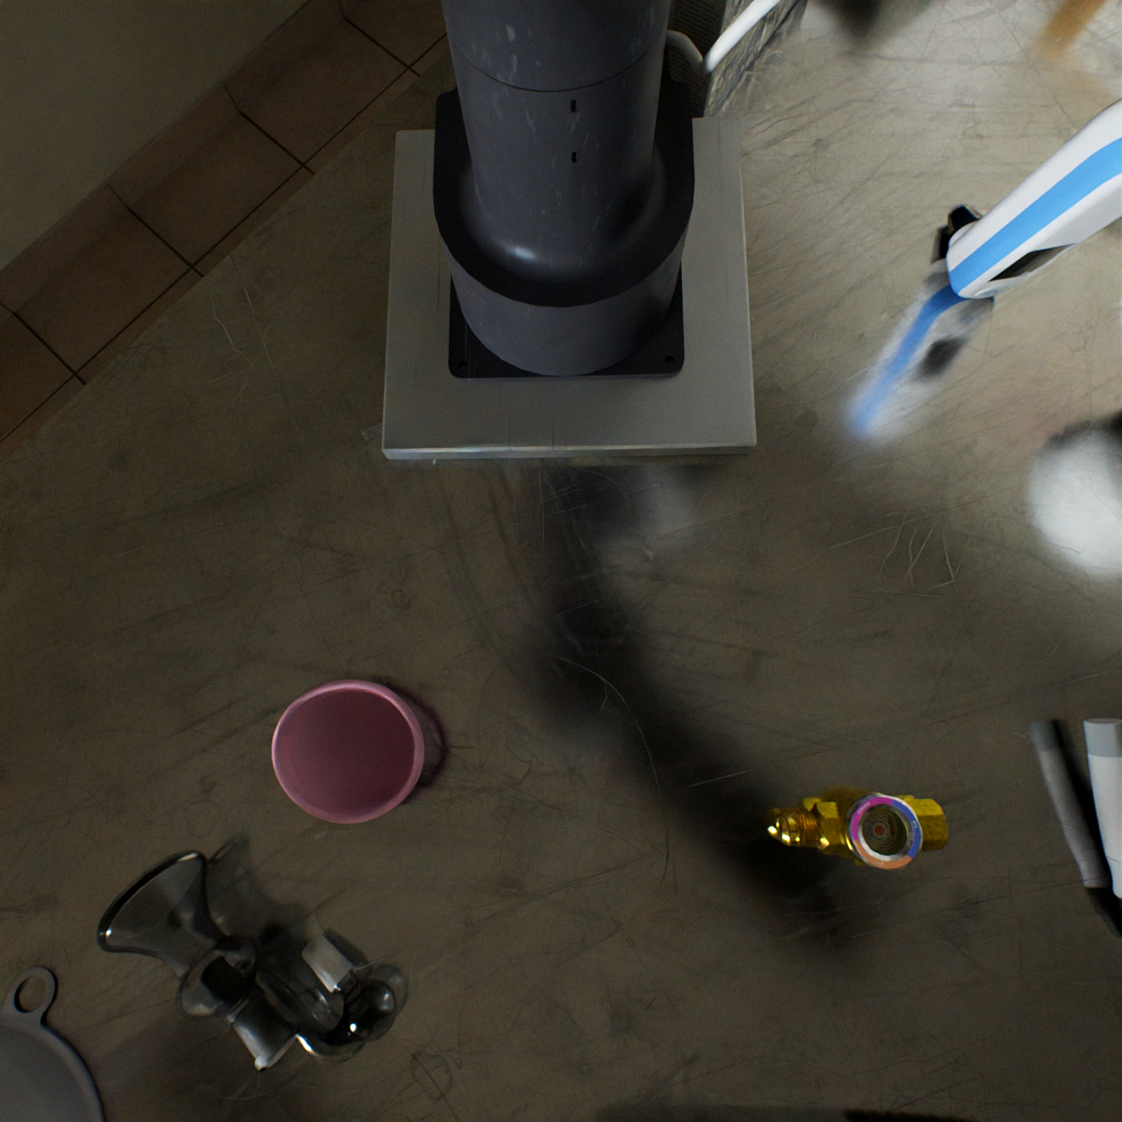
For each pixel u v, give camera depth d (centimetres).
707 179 45.1
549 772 39.3
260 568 42.8
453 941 37.7
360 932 38.1
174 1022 37.7
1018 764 38.1
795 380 43.5
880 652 39.7
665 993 36.7
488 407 42.7
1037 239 35.6
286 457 44.3
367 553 42.6
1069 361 42.8
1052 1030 35.5
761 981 36.5
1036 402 42.3
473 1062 36.5
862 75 47.9
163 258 152.9
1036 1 48.2
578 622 41.0
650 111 30.1
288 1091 36.7
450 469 43.5
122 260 153.4
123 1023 37.8
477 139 30.9
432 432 42.5
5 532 44.2
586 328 37.5
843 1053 35.7
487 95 27.8
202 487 44.1
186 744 40.8
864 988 36.2
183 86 148.0
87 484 44.6
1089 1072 35.1
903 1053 35.5
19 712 41.7
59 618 42.8
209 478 44.2
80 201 147.7
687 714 39.6
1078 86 46.7
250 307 46.7
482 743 39.8
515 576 41.8
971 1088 35.1
